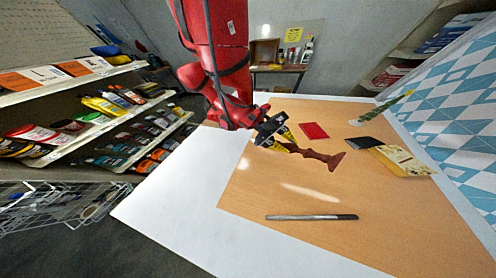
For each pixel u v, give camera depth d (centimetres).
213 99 52.0
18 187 47.8
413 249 27.3
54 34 62.5
